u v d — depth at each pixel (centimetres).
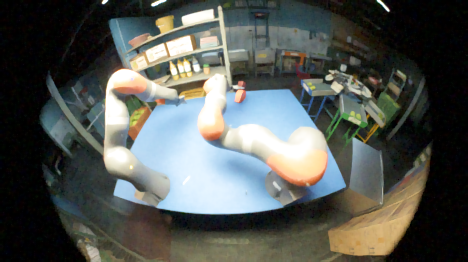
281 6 214.4
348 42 252.7
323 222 88.5
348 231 50.7
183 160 84.1
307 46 305.8
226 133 54.8
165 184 66.3
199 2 203.5
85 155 185.7
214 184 70.3
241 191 66.0
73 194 89.8
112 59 261.4
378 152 78.7
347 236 49.2
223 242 91.2
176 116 123.4
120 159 37.4
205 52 330.2
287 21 250.4
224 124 53.7
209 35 288.8
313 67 322.3
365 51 248.0
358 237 37.0
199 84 180.2
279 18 246.2
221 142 54.9
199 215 113.1
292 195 48.0
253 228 100.1
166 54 109.5
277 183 54.1
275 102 123.6
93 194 110.6
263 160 42.0
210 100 61.5
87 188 115.7
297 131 39.8
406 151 92.8
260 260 73.9
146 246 77.2
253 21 259.9
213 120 48.8
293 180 33.2
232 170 76.1
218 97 63.4
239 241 91.3
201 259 76.5
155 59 111.1
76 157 179.3
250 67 378.4
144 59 106.8
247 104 124.7
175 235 94.3
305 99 248.0
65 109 45.4
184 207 60.2
